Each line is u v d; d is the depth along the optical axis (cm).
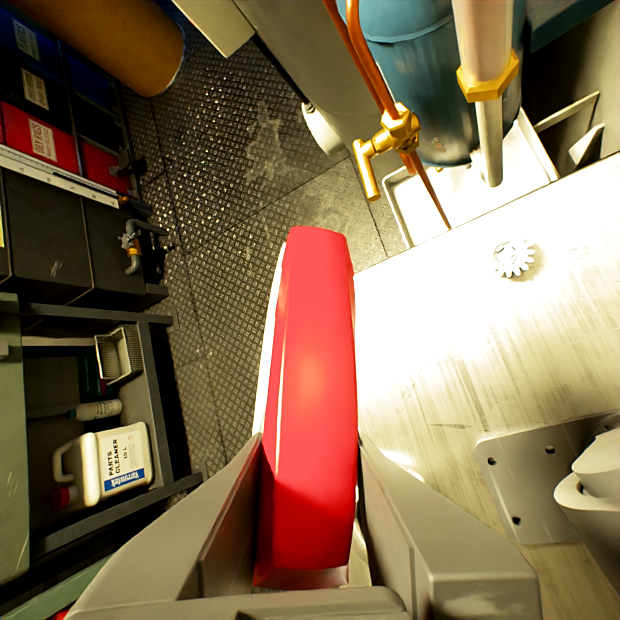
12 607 139.1
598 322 27.1
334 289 15.5
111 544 157.9
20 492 101.0
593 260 27.6
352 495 12.0
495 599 6.9
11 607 138.9
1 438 101.7
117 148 196.8
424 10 24.6
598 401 26.5
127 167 181.3
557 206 29.1
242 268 158.6
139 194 193.1
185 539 8.1
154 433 142.8
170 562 7.5
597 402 26.6
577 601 26.0
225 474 11.0
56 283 133.8
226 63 177.8
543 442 26.8
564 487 18.2
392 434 32.7
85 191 154.5
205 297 166.4
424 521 8.5
